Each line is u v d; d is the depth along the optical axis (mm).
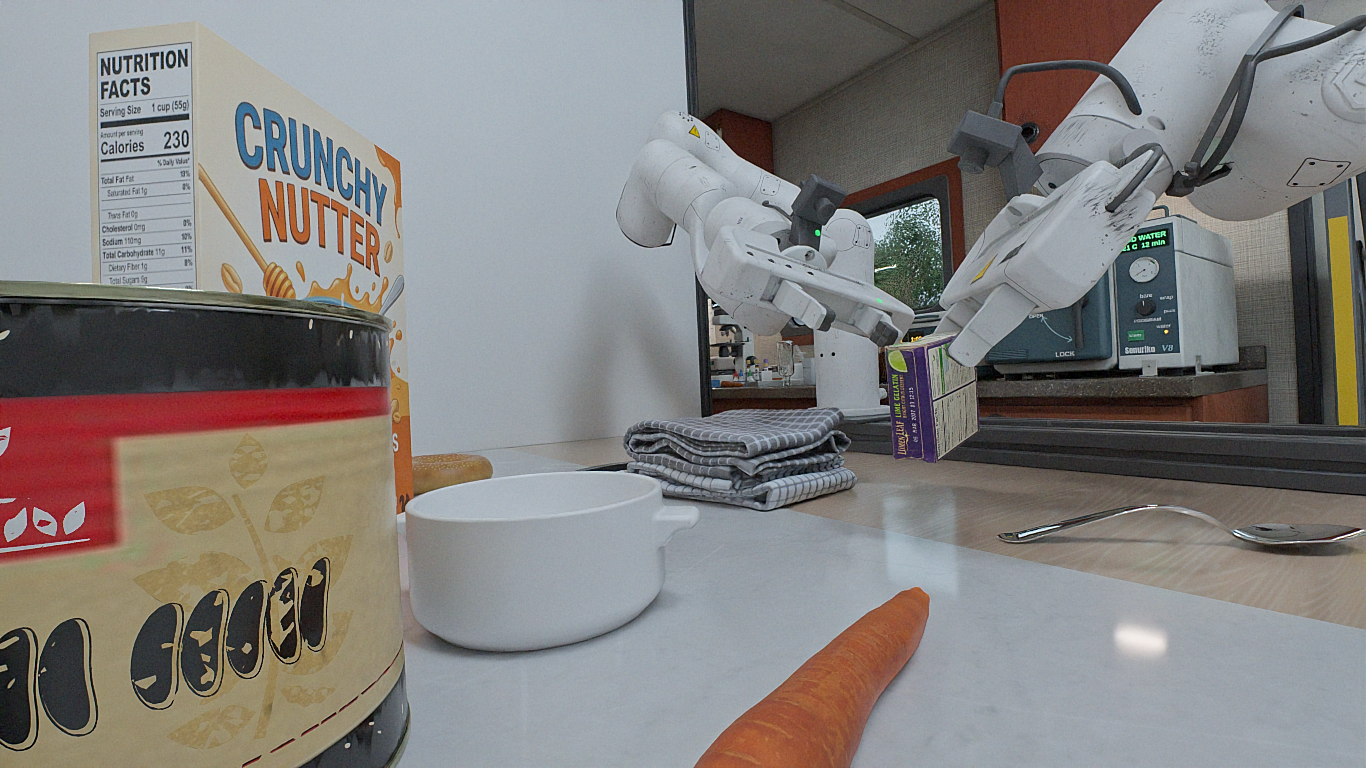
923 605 234
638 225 818
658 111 1304
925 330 1740
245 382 126
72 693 104
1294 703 171
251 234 326
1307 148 304
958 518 424
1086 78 1450
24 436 101
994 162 389
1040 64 372
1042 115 1539
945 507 460
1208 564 301
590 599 236
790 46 2198
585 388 1183
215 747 118
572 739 175
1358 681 180
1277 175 330
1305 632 215
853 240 858
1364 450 417
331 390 146
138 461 111
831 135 2555
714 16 1994
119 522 109
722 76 2400
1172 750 154
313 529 139
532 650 237
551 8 1164
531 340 1122
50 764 101
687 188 735
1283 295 1403
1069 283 284
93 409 107
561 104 1171
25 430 101
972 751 160
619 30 1252
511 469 775
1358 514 373
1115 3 1389
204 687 117
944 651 219
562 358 1157
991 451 652
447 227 1040
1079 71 1462
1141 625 230
